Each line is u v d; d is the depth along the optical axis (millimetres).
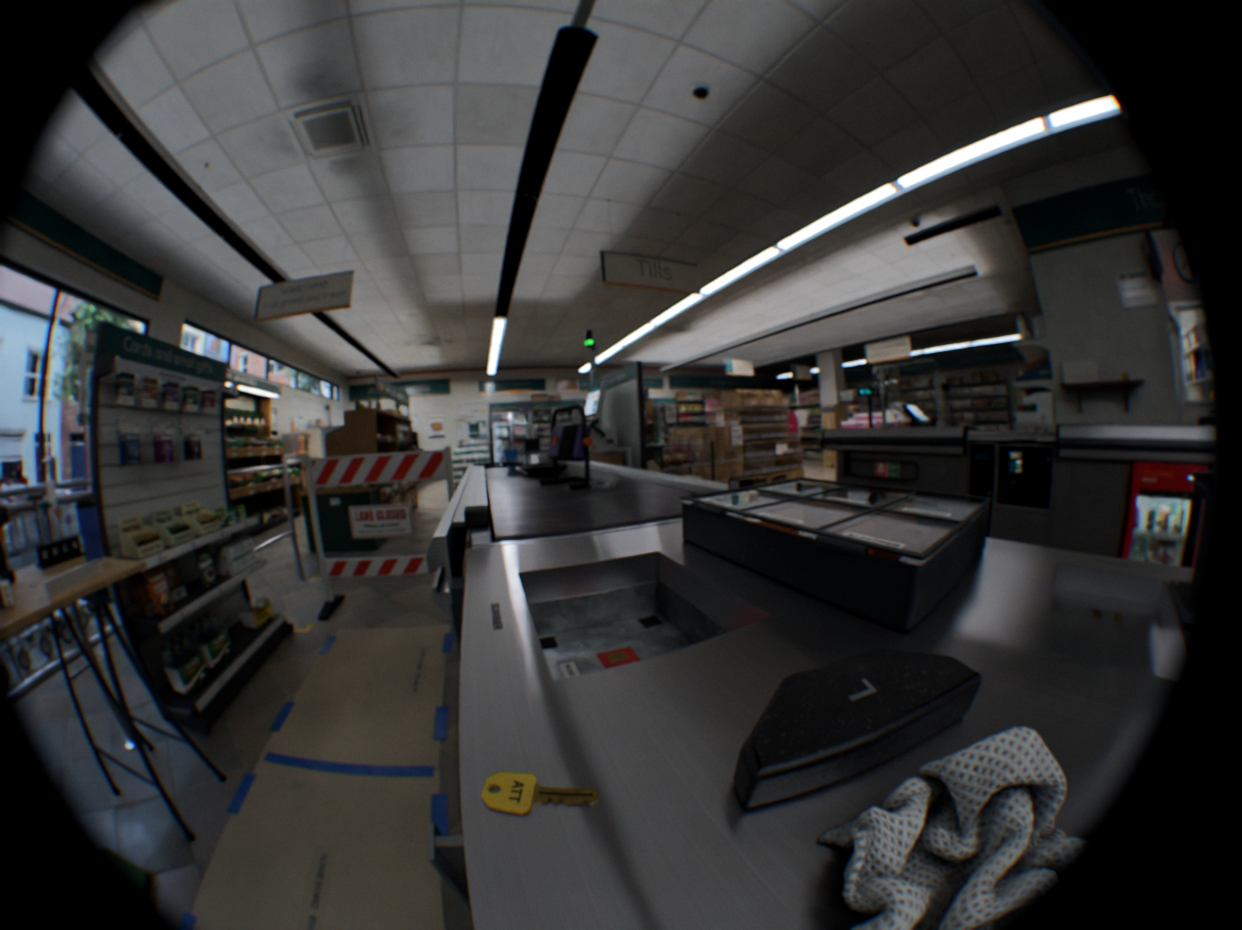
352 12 606
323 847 370
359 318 5080
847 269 3960
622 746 141
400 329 6031
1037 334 1438
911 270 3510
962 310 4373
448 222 3008
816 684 129
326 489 3005
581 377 11262
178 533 803
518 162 2286
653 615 444
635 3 892
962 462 1577
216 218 1370
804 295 5188
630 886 62
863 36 701
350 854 386
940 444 1713
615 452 2884
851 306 4558
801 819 76
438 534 495
